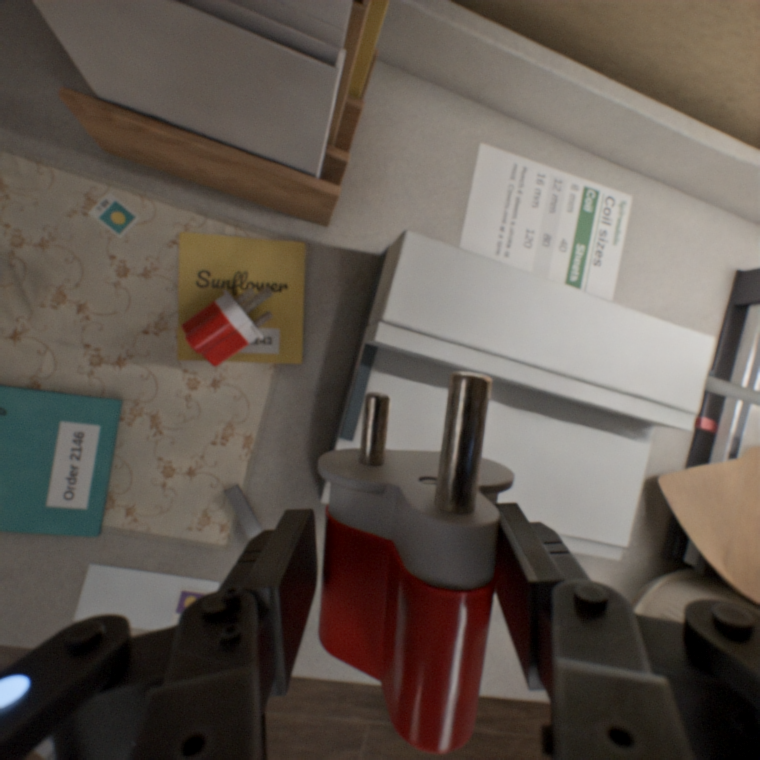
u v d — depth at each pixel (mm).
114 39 254
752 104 435
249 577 87
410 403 417
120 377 401
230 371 422
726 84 420
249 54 237
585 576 89
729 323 549
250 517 422
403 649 94
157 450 409
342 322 447
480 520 92
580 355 404
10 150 380
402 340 370
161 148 357
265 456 432
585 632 67
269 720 1326
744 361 524
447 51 417
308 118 282
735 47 382
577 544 465
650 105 431
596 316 407
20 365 383
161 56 259
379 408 118
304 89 255
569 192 502
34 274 385
